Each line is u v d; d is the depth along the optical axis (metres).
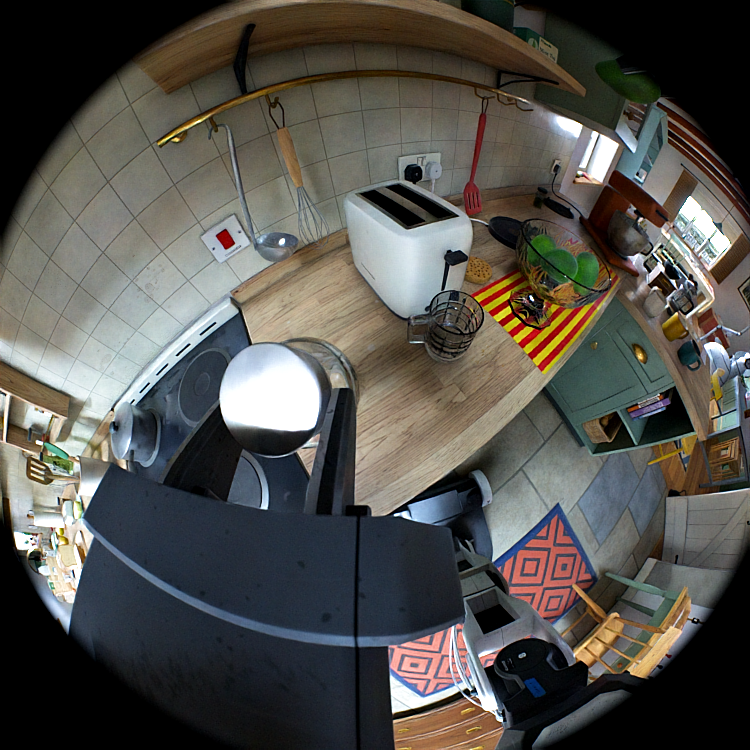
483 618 0.296
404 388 0.388
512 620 0.242
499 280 0.470
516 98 0.223
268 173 0.290
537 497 1.017
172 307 0.373
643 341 0.460
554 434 1.146
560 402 1.071
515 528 0.966
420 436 0.355
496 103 0.274
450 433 0.353
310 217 0.434
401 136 0.337
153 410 0.413
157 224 0.220
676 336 0.329
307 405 0.074
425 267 0.308
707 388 0.265
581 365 0.830
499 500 1.046
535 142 0.432
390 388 0.390
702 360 0.308
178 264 0.315
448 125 0.334
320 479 0.054
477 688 0.097
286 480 0.344
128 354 0.344
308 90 0.169
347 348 0.426
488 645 0.199
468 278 0.461
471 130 0.361
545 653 0.103
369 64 0.146
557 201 0.693
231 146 0.165
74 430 0.261
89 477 0.220
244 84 0.099
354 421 0.093
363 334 0.435
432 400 0.376
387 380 0.395
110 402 0.361
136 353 0.363
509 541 0.940
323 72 0.141
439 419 0.363
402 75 0.164
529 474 1.078
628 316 0.488
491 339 0.412
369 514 0.054
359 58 0.128
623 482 0.918
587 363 0.789
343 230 0.510
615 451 0.753
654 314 0.381
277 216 0.385
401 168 0.415
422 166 0.430
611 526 0.814
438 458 0.339
